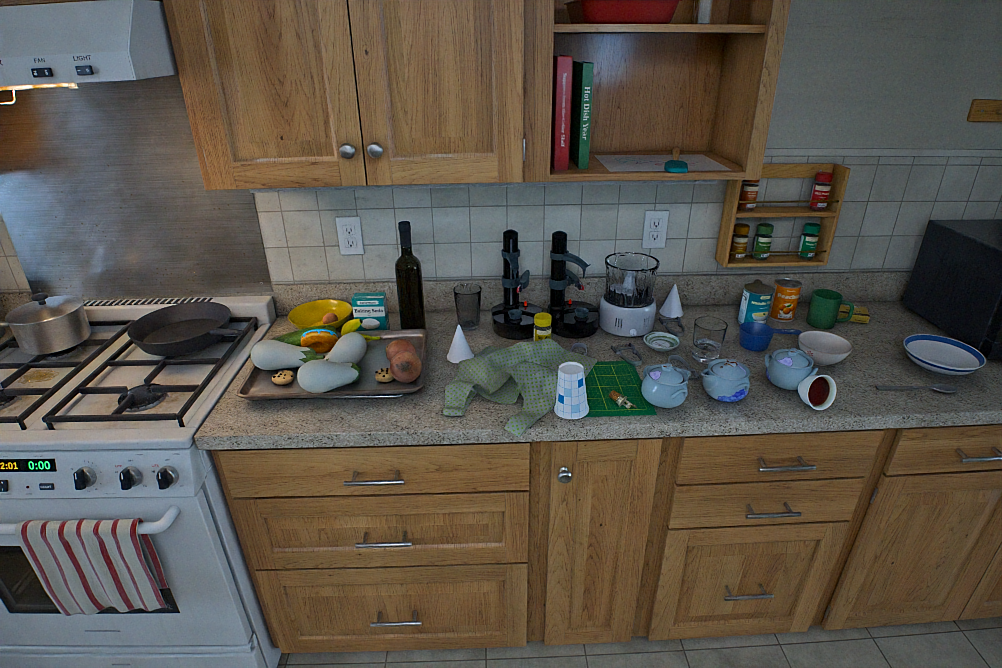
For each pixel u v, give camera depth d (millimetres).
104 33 1036
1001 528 1504
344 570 1483
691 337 1621
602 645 1768
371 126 1248
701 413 1295
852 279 1787
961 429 1338
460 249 1716
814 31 1476
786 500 1421
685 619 1630
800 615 1635
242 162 1274
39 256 1674
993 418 1289
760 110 1277
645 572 1553
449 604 1558
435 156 1285
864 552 1522
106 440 1220
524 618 1593
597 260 1746
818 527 1470
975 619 1801
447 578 1508
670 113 1556
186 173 1581
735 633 1661
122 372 1505
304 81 1202
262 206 1636
